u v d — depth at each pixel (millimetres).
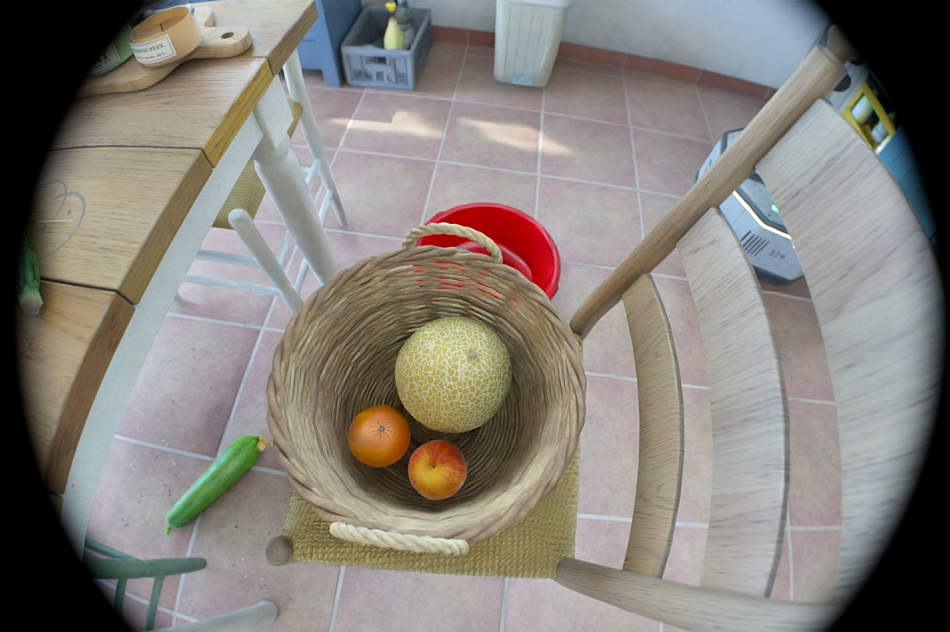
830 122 244
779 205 292
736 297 329
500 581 848
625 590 330
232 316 1088
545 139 1492
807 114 262
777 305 1226
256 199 726
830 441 1031
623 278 490
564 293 1191
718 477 303
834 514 939
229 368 1021
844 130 234
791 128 277
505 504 374
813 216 262
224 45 393
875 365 202
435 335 457
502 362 470
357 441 462
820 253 255
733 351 324
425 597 824
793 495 960
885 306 203
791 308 1225
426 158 1406
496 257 465
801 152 271
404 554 477
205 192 439
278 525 866
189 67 398
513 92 1614
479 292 511
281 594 802
